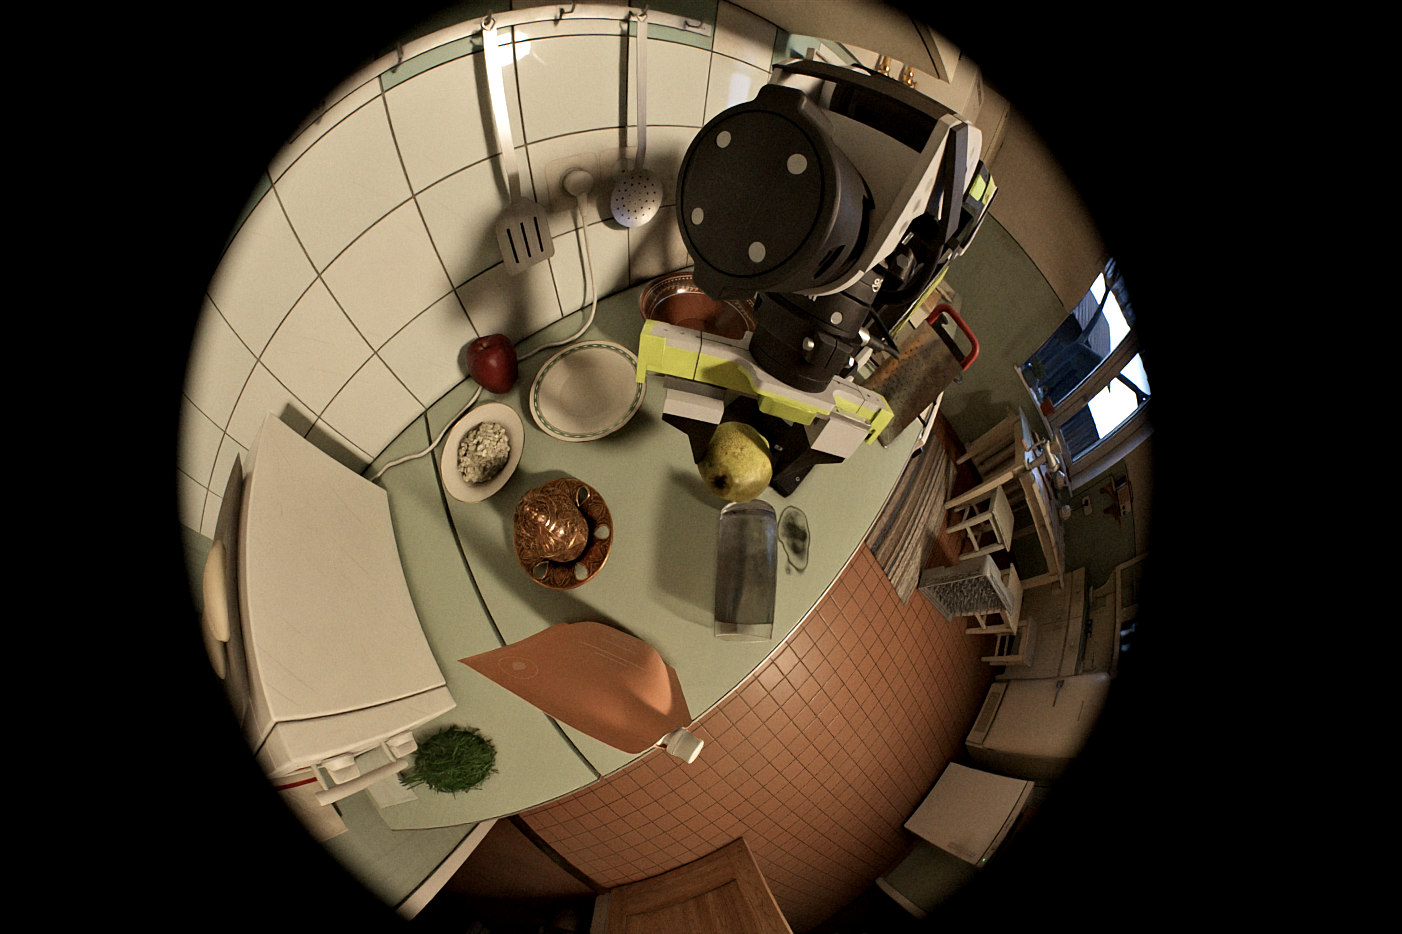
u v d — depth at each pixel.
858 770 0.726
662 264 0.492
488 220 0.230
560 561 0.289
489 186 0.192
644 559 0.314
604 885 0.422
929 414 0.455
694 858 0.555
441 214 0.177
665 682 0.190
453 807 0.141
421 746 0.171
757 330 0.142
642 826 0.649
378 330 0.215
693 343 0.148
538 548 0.229
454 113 0.080
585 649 0.176
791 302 0.112
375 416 0.288
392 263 0.172
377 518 0.252
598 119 0.186
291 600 0.065
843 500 0.354
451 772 0.159
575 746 0.233
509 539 0.310
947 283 0.972
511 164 0.167
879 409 0.158
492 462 0.320
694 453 0.218
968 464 1.450
